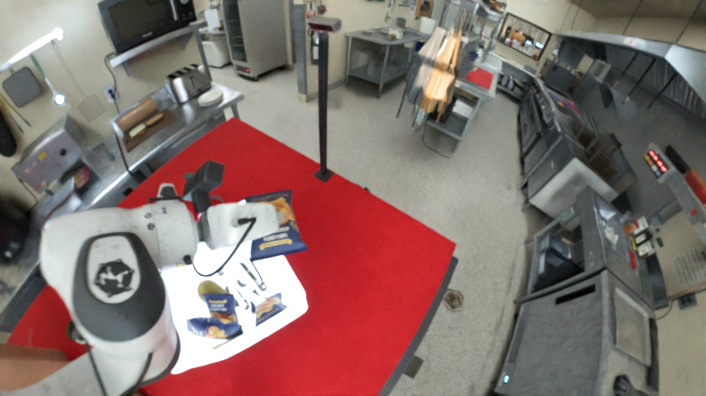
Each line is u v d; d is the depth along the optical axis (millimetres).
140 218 165
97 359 91
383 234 711
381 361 474
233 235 217
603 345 422
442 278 629
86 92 636
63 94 479
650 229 664
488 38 2150
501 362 1082
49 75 374
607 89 1429
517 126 3217
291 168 851
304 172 843
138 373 107
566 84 2568
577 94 2452
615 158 1077
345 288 594
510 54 3713
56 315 298
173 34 731
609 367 341
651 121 806
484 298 1397
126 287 101
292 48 3170
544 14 2544
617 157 1073
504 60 3450
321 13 1901
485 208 1938
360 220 736
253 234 231
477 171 2257
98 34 520
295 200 761
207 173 224
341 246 673
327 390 416
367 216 748
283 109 2646
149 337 104
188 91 1090
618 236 801
